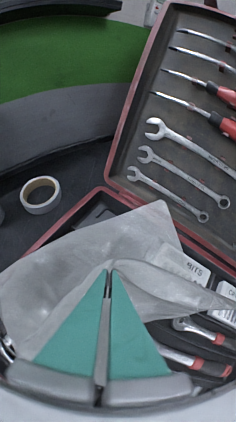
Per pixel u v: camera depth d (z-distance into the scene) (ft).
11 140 1.069
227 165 0.598
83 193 1.131
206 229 0.821
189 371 0.452
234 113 0.474
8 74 0.617
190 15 0.236
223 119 0.475
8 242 0.846
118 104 1.425
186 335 0.595
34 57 0.623
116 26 0.636
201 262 0.805
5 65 0.540
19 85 0.747
